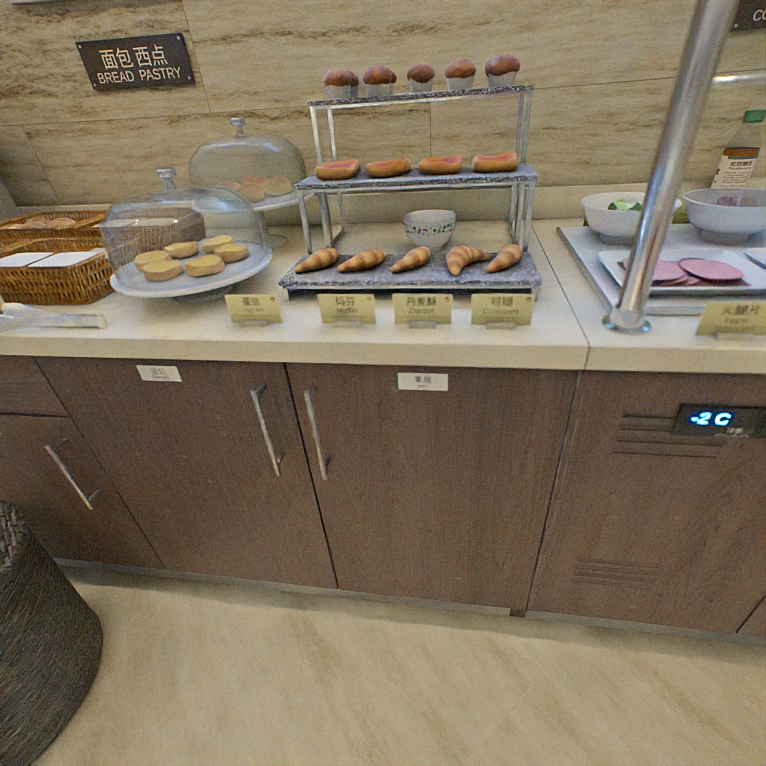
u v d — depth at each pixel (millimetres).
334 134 1031
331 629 1156
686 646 1070
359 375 700
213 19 1035
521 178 758
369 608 1198
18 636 879
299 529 967
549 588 956
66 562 1358
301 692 1036
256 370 726
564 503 798
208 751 954
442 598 1043
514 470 769
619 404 659
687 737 926
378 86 860
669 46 944
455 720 971
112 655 1136
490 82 843
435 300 644
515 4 941
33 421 891
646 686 1005
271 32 1032
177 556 1117
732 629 941
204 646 1139
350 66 1046
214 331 702
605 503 782
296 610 1205
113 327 741
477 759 914
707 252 784
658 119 1018
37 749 956
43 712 950
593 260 834
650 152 1056
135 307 812
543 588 959
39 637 928
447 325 668
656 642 1081
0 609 839
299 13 1004
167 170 725
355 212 1221
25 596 899
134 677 1088
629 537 824
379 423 752
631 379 632
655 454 702
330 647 1117
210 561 1107
